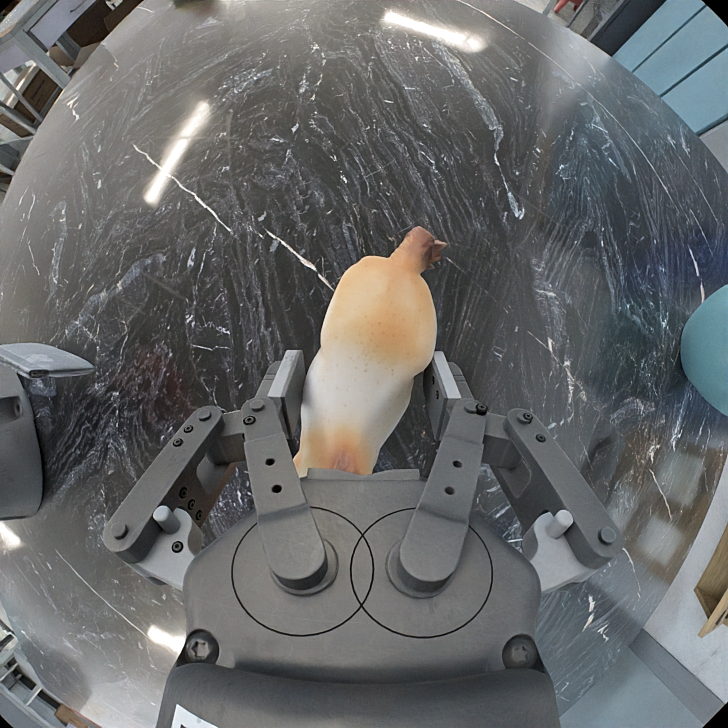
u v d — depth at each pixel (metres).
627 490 0.263
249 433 0.090
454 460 0.074
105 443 0.236
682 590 0.424
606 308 0.253
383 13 0.229
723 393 0.177
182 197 0.231
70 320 0.229
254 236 0.236
